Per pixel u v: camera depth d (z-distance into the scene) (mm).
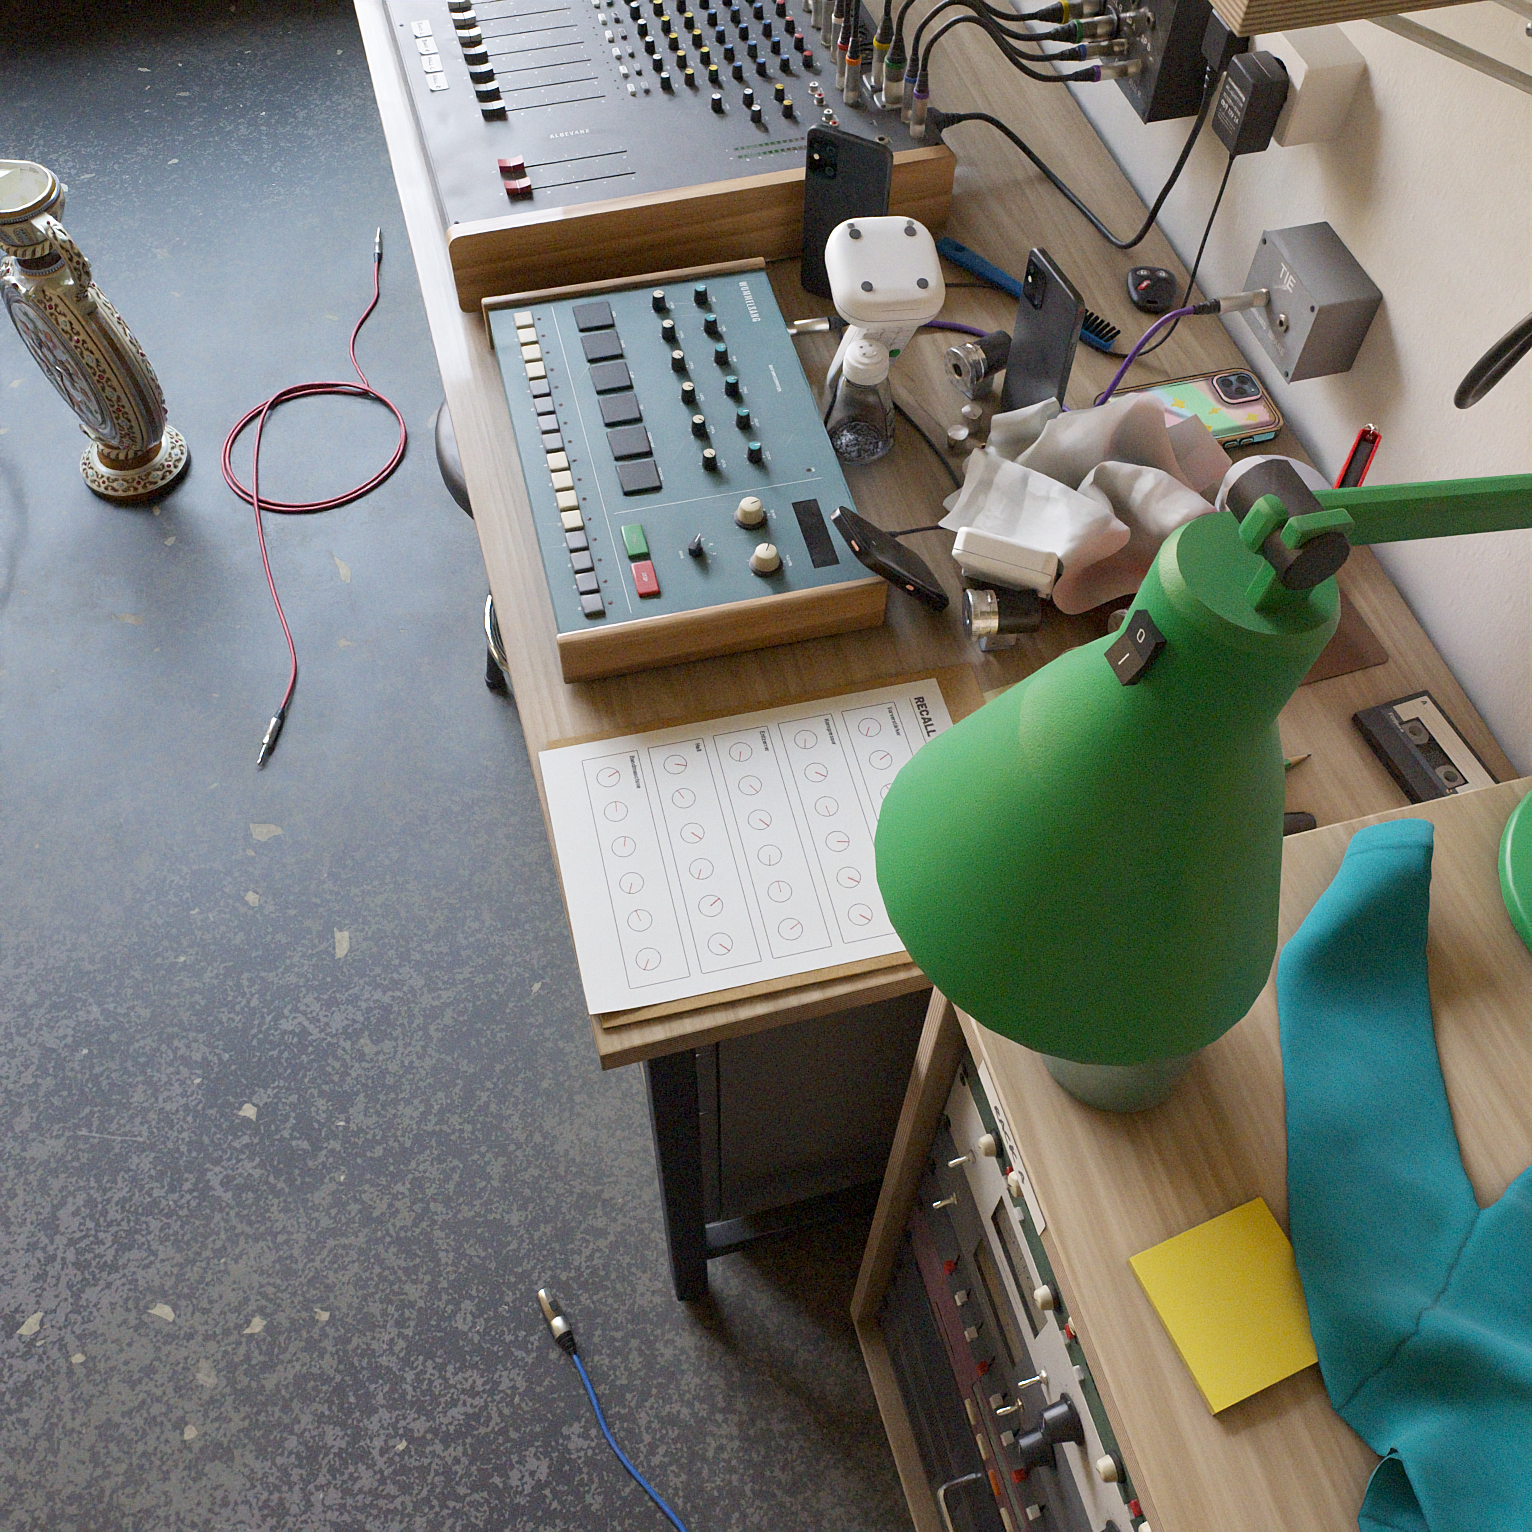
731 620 1088
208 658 2061
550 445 1170
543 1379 1556
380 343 2416
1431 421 1115
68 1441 1515
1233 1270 721
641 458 1169
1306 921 817
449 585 2141
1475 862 856
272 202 2608
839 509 1070
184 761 1968
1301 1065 782
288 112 2752
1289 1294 715
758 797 1053
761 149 1340
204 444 2285
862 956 987
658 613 1084
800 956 986
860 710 1096
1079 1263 727
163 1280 1604
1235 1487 674
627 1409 1542
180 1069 1734
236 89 2788
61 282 1935
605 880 1014
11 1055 1740
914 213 1376
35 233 1856
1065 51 1309
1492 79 979
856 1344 1582
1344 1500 672
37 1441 1514
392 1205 1653
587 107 1369
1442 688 1123
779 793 1055
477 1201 1657
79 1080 1725
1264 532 355
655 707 1099
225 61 2837
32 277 1933
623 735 1081
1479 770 1071
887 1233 1266
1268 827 423
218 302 2463
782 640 1123
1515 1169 758
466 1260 1621
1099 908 422
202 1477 1499
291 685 2029
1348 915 806
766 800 1052
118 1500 1486
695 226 1319
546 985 1802
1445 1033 798
